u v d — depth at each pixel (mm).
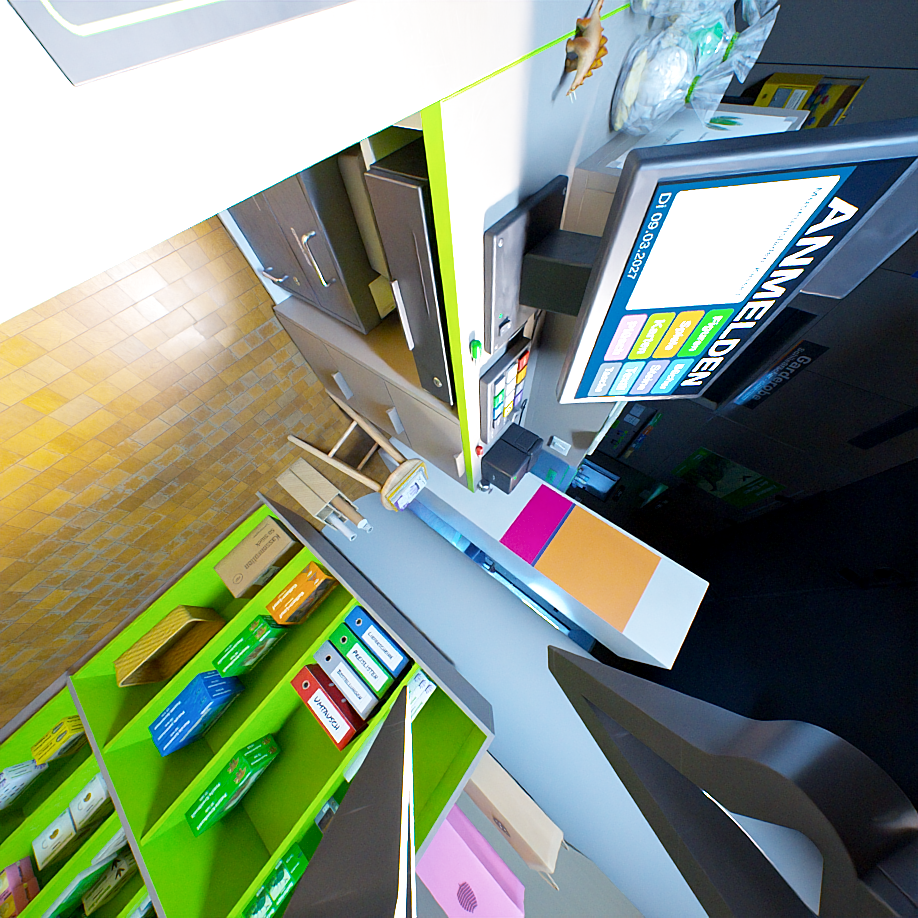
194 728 1178
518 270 501
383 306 841
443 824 947
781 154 289
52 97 143
